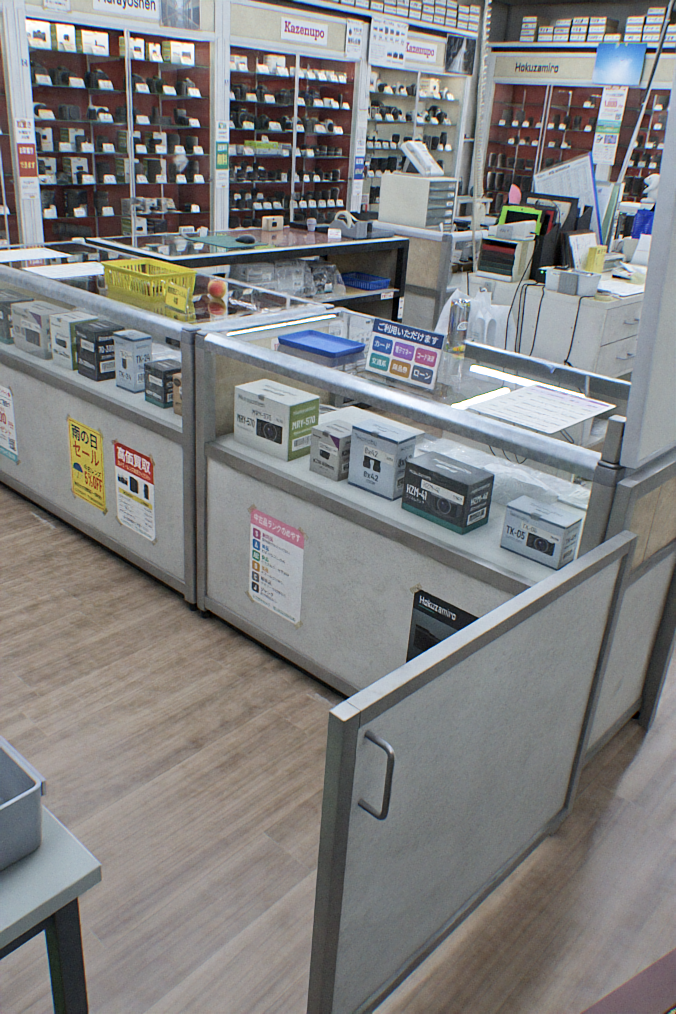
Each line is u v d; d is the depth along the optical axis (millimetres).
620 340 3270
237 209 5722
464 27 6706
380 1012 1524
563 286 3174
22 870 900
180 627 2603
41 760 2045
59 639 2504
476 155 4526
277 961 1602
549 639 1455
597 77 6968
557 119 7434
